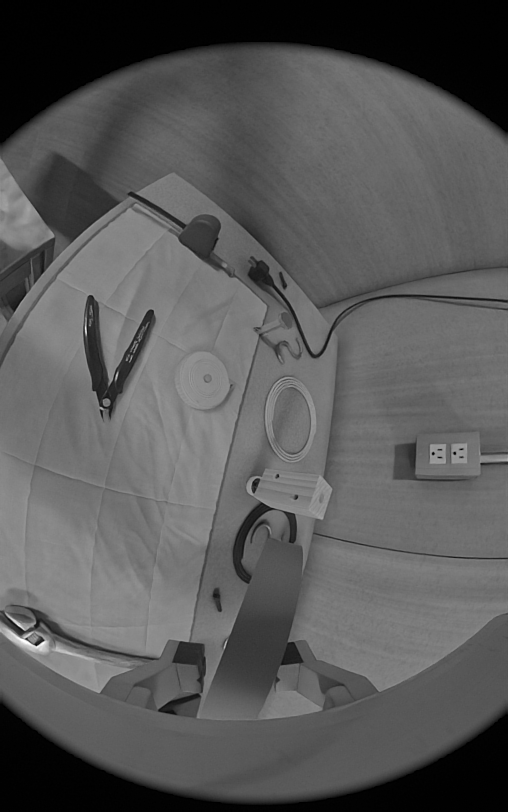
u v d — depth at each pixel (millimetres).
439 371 360
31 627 66
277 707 250
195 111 117
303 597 385
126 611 156
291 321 293
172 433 224
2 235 70
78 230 393
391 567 304
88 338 152
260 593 60
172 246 217
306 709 216
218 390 252
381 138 131
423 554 279
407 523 319
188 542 226
